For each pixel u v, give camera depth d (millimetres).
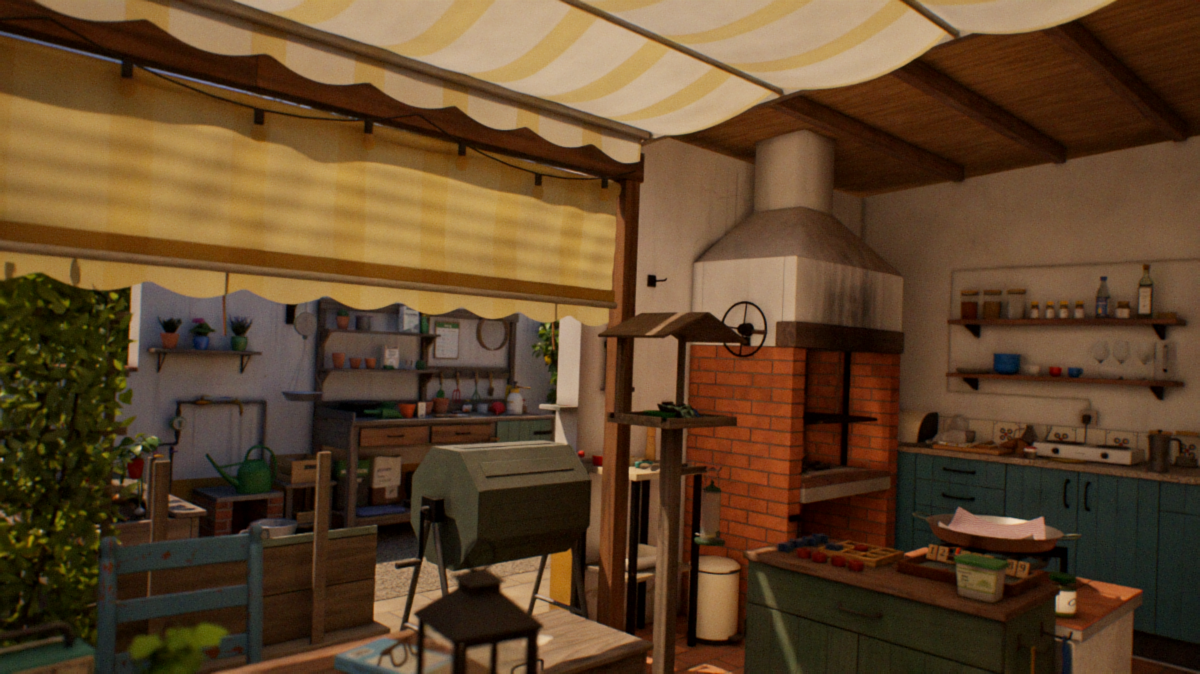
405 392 6567
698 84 2739
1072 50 3253
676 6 2166
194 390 5482
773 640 2661
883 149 4567
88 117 2070
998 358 4905
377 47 2480
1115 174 4662
